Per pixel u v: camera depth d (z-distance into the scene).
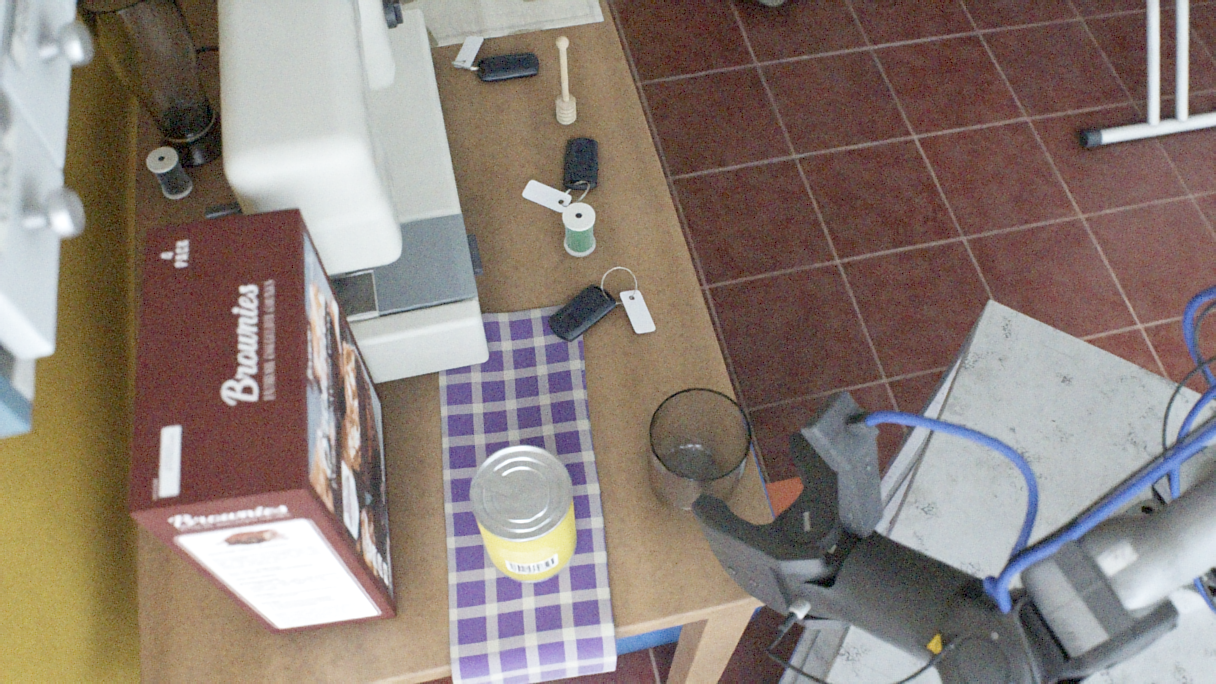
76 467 0.859
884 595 0.646
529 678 0.814
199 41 1.111
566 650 0.796
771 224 1.924
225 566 0.648
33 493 0.769
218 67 1.092
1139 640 0.528
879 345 1.800
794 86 2.092
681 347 0.926
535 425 0.887
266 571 0.667
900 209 1.943
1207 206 1.955
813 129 2.037
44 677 0.724
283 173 0.669
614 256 0.973
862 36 2.165
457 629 0.802
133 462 0.566
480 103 1.065
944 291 1.855
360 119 0.687
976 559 0.865
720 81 2.097
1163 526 0.518
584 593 0.816
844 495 0.659
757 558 0.704
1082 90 2.098
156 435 0.575
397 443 0.880
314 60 0.701
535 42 1.108
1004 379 0.949
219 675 0.785
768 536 0.701
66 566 0.800
